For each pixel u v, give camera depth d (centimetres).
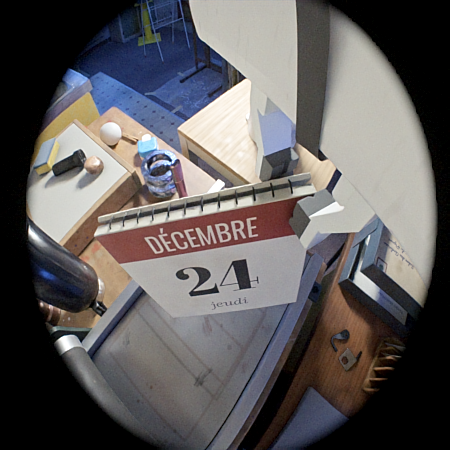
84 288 30.4
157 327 33.7
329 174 51.8
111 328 32.5
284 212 9.2
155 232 9.7
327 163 53.7
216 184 45.9
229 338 33.5
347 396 38.9
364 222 5.0
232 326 34.4
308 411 36.2
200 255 11.3
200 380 30.2
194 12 9.1
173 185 49.5
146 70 248.4
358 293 47.7
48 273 22.4
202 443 25.7
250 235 10.3
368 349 43.9
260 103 8.0
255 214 9.2
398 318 45.0
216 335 33.6
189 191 51.6
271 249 11.2
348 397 38.8
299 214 8.1
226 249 11.0
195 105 209.3
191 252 11.0
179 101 212.1
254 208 9.0
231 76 185.8
